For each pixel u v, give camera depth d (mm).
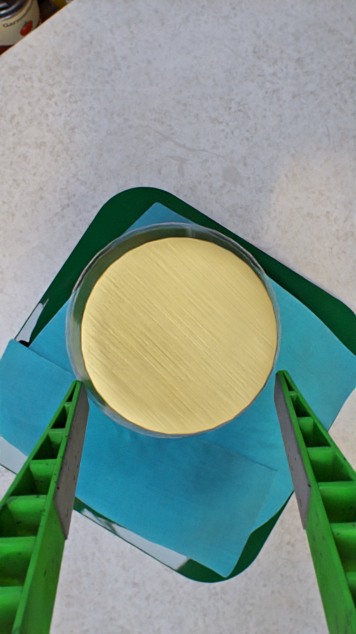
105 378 179
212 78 463
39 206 441
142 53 459
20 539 158
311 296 451
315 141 467
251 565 433
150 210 439
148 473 405
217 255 181
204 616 426
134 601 422
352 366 446
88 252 437
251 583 432
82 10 458
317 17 477
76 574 420
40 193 442
